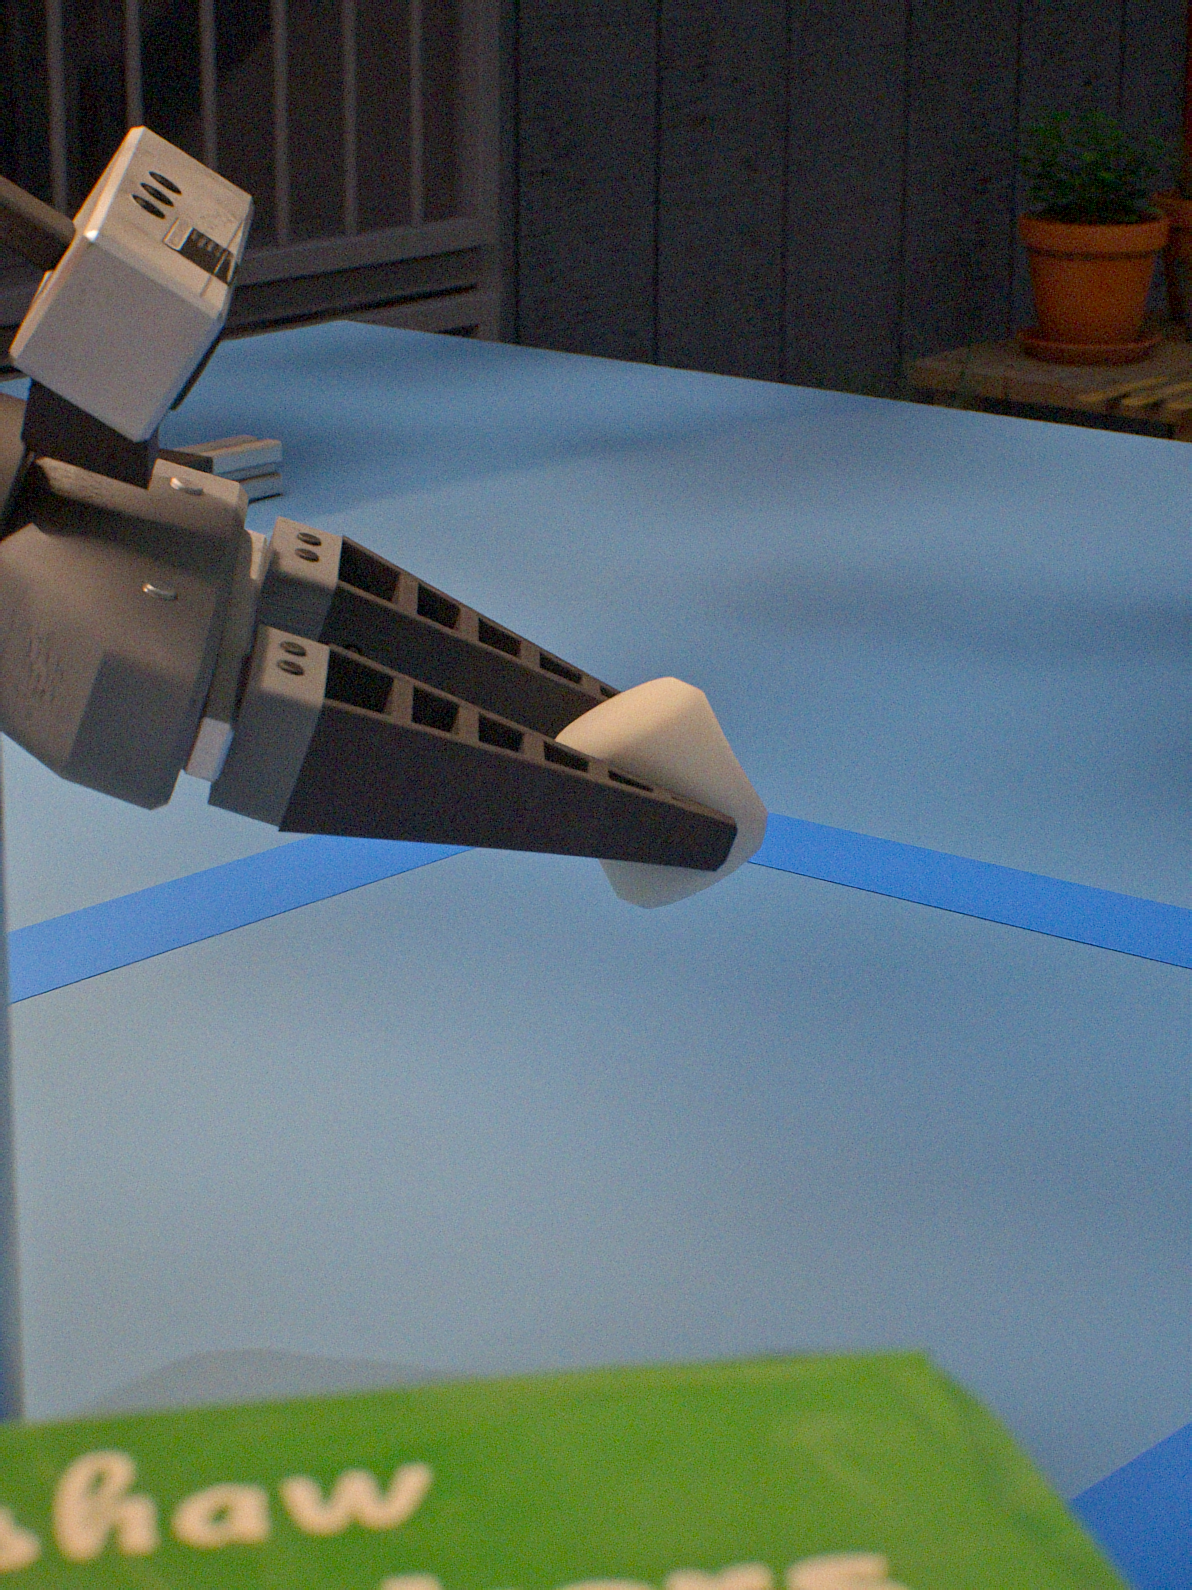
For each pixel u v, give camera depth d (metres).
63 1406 0.699
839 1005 0.909
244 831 1.039
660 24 3.656
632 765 0.661
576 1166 0.811
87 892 0.987
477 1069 0.866
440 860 1.016
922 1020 0.899
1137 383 3.848
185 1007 0.904
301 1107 0.843
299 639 0.645
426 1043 0.882
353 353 1.746
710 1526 0.219
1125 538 1.391
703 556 1.359
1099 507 1.441
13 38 2.970
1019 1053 0.879
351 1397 0.235
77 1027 0.891
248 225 0.669
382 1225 0.780
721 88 3.742
